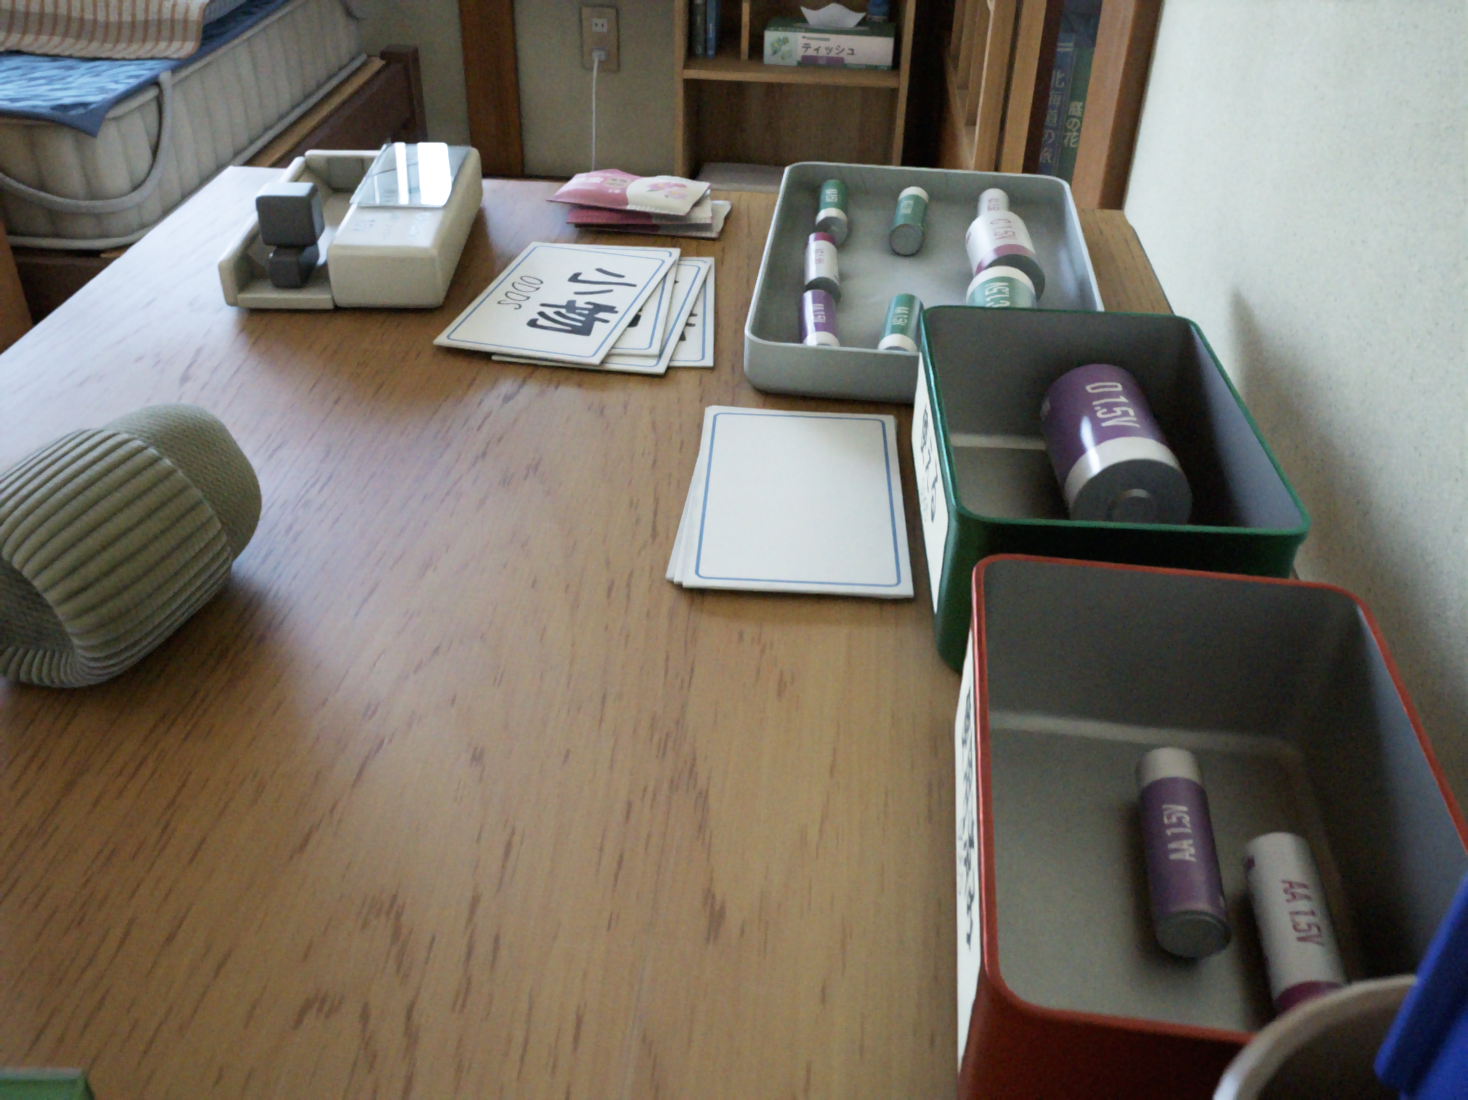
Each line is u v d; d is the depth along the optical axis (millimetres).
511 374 525
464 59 2846
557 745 350
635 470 467
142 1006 281
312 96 2306
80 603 331
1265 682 342
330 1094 265
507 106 2895
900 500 447
